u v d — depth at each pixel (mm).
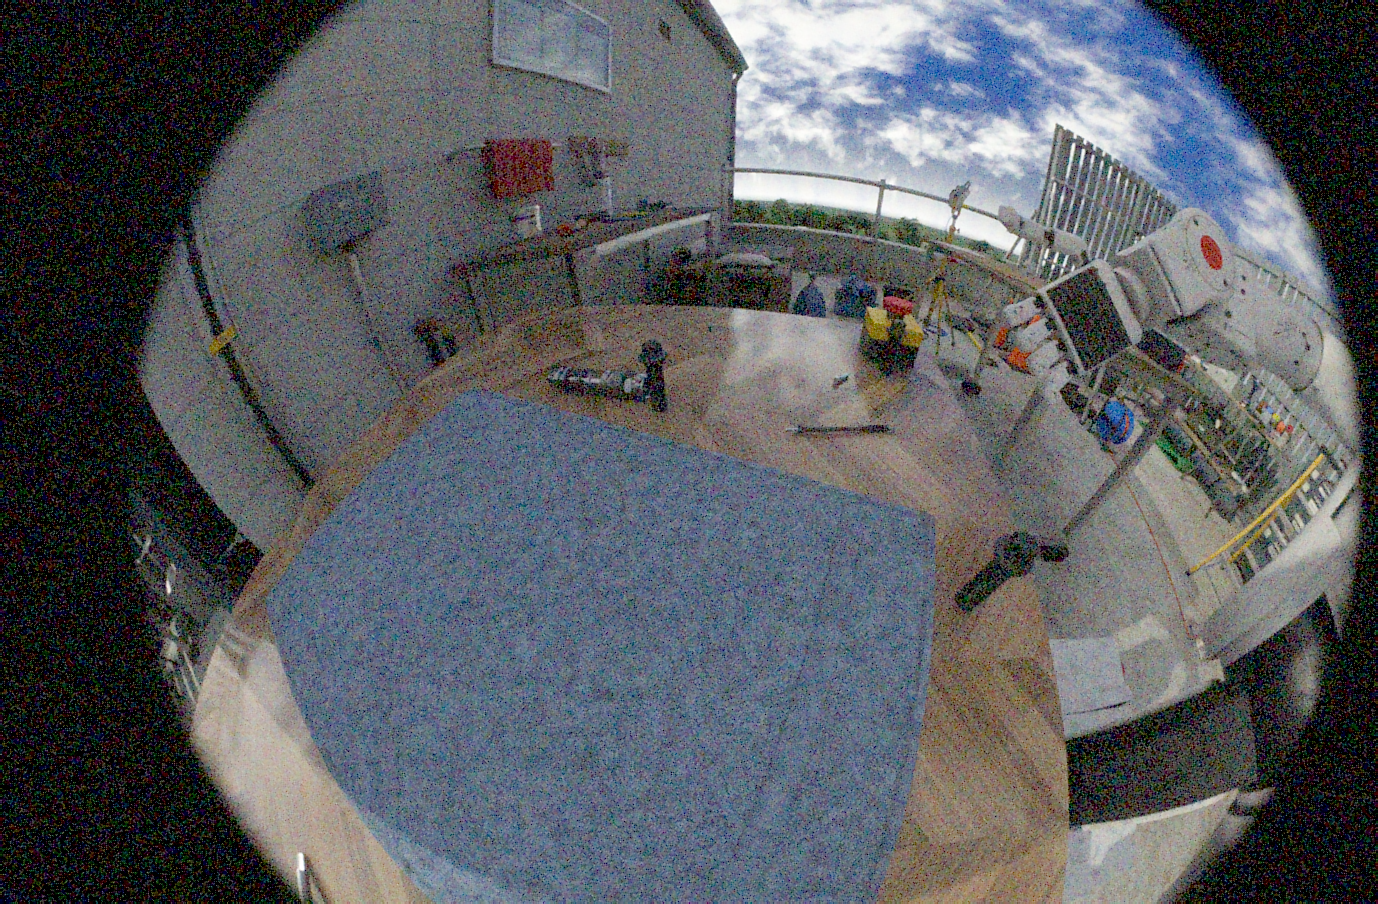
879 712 144
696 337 453
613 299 1588
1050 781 99
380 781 76
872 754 129
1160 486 1288
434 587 175
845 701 150
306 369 327
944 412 347
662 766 124
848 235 2411
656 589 193
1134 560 931
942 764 122
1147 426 579
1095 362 179
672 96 1407
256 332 186
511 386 364
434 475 249
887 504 246
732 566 207
